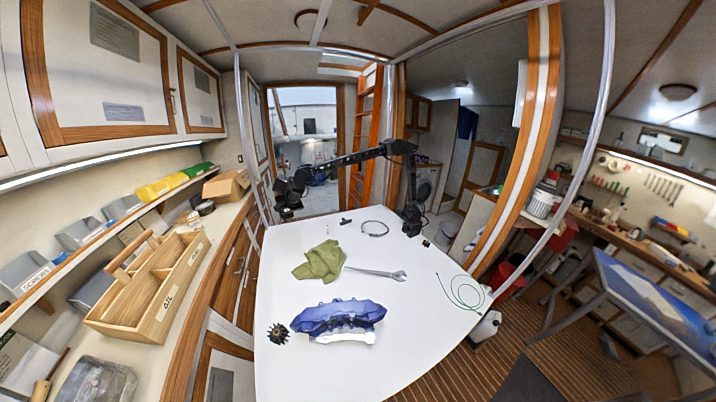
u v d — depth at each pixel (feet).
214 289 1.150
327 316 1.009
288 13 1.295
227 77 2.460
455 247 4.358
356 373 0.809
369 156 1.763
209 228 1.813
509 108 3.775
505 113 4.039
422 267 1.894
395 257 2.131
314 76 4.349
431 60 2.665
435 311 1.267
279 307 1.397
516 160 1.231
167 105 1.058
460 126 5.400
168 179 1.697
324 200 9.365
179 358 0.364
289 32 1.803
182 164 2.277
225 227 1.867
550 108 0.637
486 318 1.878
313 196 9.978
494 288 2.521
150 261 0.733
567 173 1.995
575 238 1.881
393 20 1.511
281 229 2.836
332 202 9.084
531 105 0.835
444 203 7.196
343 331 1.189
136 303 0.446
